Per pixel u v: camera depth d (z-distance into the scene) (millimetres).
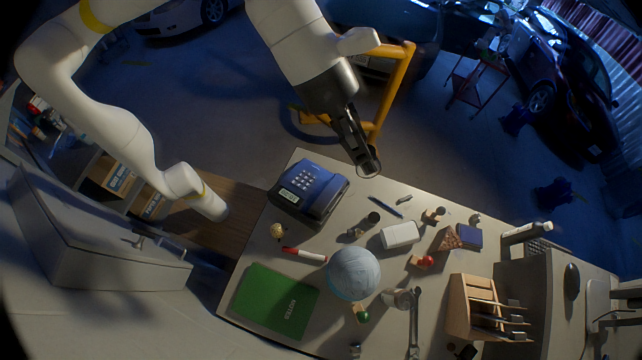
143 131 305
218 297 638
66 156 589
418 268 573
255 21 156
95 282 219
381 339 473
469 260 598
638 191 1474
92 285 212
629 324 170
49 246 155
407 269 568
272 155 1761
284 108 2039
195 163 1637
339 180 604
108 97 1932
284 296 491
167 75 2180
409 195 669
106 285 244
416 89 2493
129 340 178
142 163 325
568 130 2023
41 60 82
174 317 330
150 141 328
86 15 100
